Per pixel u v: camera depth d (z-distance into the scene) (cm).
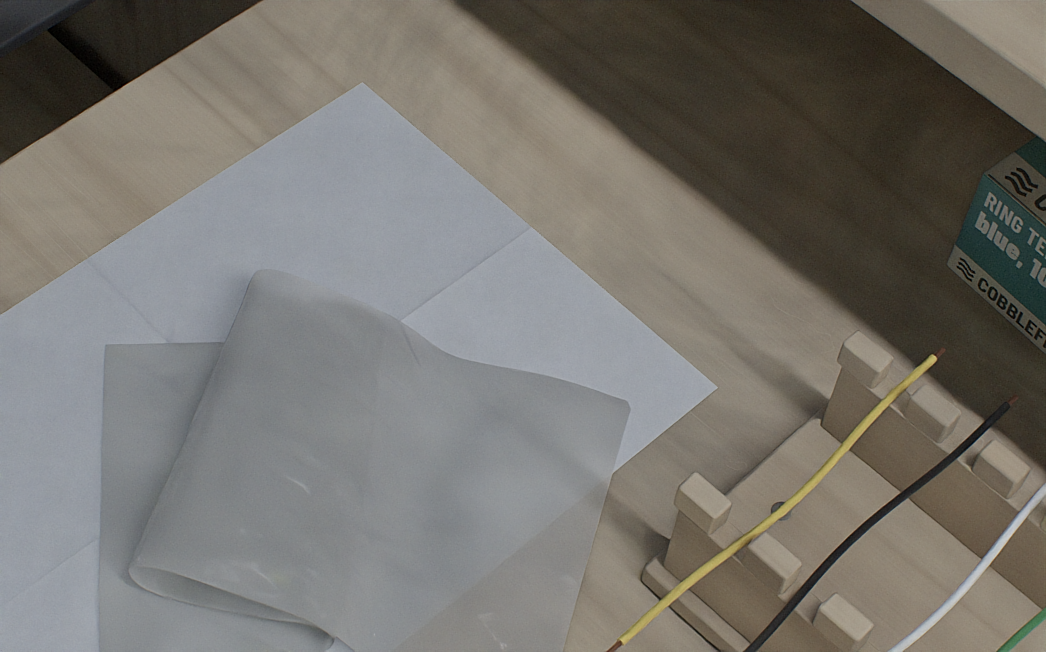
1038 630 73.1
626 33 90.5
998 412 73.3
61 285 79.9
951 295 83.3
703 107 88.3
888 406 73.5
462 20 90.1
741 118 88.1
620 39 90.2
